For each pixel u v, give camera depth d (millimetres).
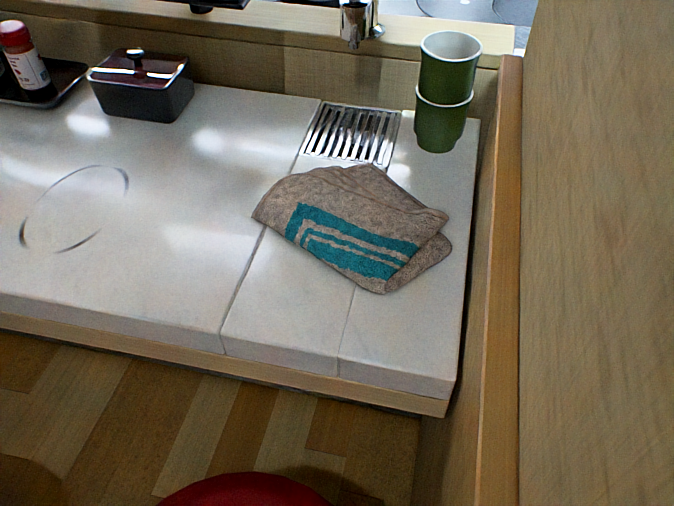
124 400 1283
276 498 696
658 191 187
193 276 602
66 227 653
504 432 328
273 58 818
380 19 803
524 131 515
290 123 793
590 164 274
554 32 447
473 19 833
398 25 790
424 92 684
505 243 431
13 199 685
